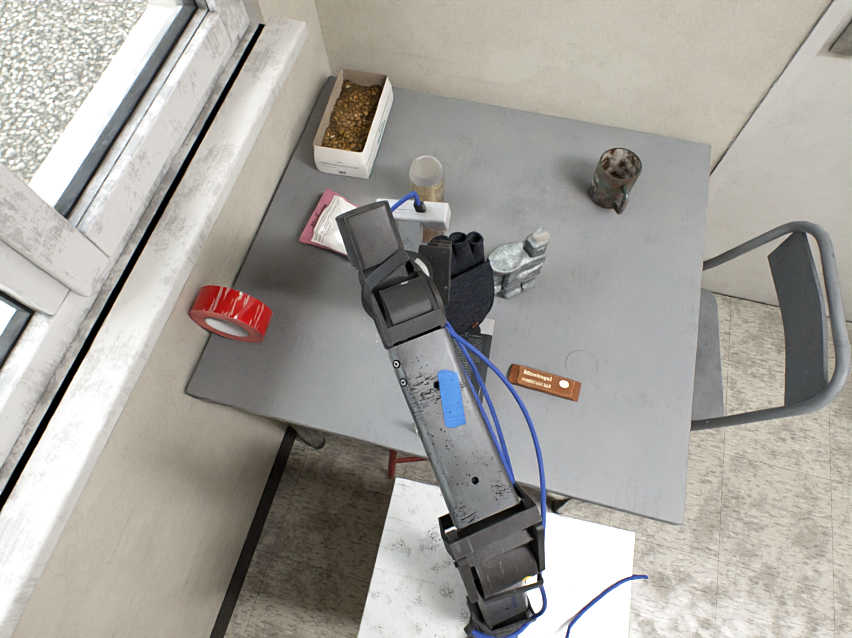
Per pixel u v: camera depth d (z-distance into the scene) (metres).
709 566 1.513
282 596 1.506
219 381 0.986
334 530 1.572
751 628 1.451
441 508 0.901
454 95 1.281
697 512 1.569
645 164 1.159
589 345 0.998
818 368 0.985
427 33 1.147
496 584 0.503
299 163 1.181
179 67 0.806
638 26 1.014
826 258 1.008
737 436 1.653
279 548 1.556
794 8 0.916
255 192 1.088
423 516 0.897
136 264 0.788
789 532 1.543
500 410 0.954
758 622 1.456
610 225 1.100
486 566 0.500
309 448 1.668
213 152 0.868
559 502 1.471
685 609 1.472
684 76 1.082
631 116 1.203
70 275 0.682
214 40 0.857
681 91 1.114
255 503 1.486
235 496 1.340
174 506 1.058
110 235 0.734
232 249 1.050
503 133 1.202
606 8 0.999
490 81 1.217
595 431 0.935
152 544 1.011
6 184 0.571
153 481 0.966
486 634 0.759
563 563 0.864
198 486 1.137
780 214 1.436
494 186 1.145
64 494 0.661
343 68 1.295
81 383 0.717
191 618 1.252
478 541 0.448
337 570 1.530
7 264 0.618
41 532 0.644
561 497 1.481
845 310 1.743
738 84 1.067
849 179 1.276
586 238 1.089
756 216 1.465
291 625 1.478
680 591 1.489
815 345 1.012
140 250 0.797
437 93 1.290
